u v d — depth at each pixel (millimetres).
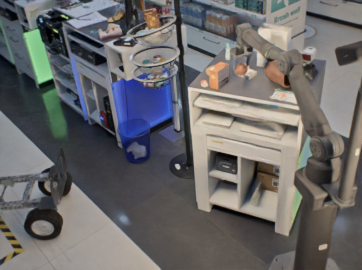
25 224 2830
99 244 2863
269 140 2454
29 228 2844
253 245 2754
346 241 2721
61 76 4265
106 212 3104
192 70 4839
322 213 2012
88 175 3464
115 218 3048
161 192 3231
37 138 3963
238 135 2520
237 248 2744
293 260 2467
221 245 2774
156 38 2618
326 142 1845
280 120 2331
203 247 2773
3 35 5202
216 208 3049
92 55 3392
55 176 3066
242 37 2245
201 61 5009
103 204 3175
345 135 3626
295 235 2793
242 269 2611
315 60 2639
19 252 2861
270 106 2440
